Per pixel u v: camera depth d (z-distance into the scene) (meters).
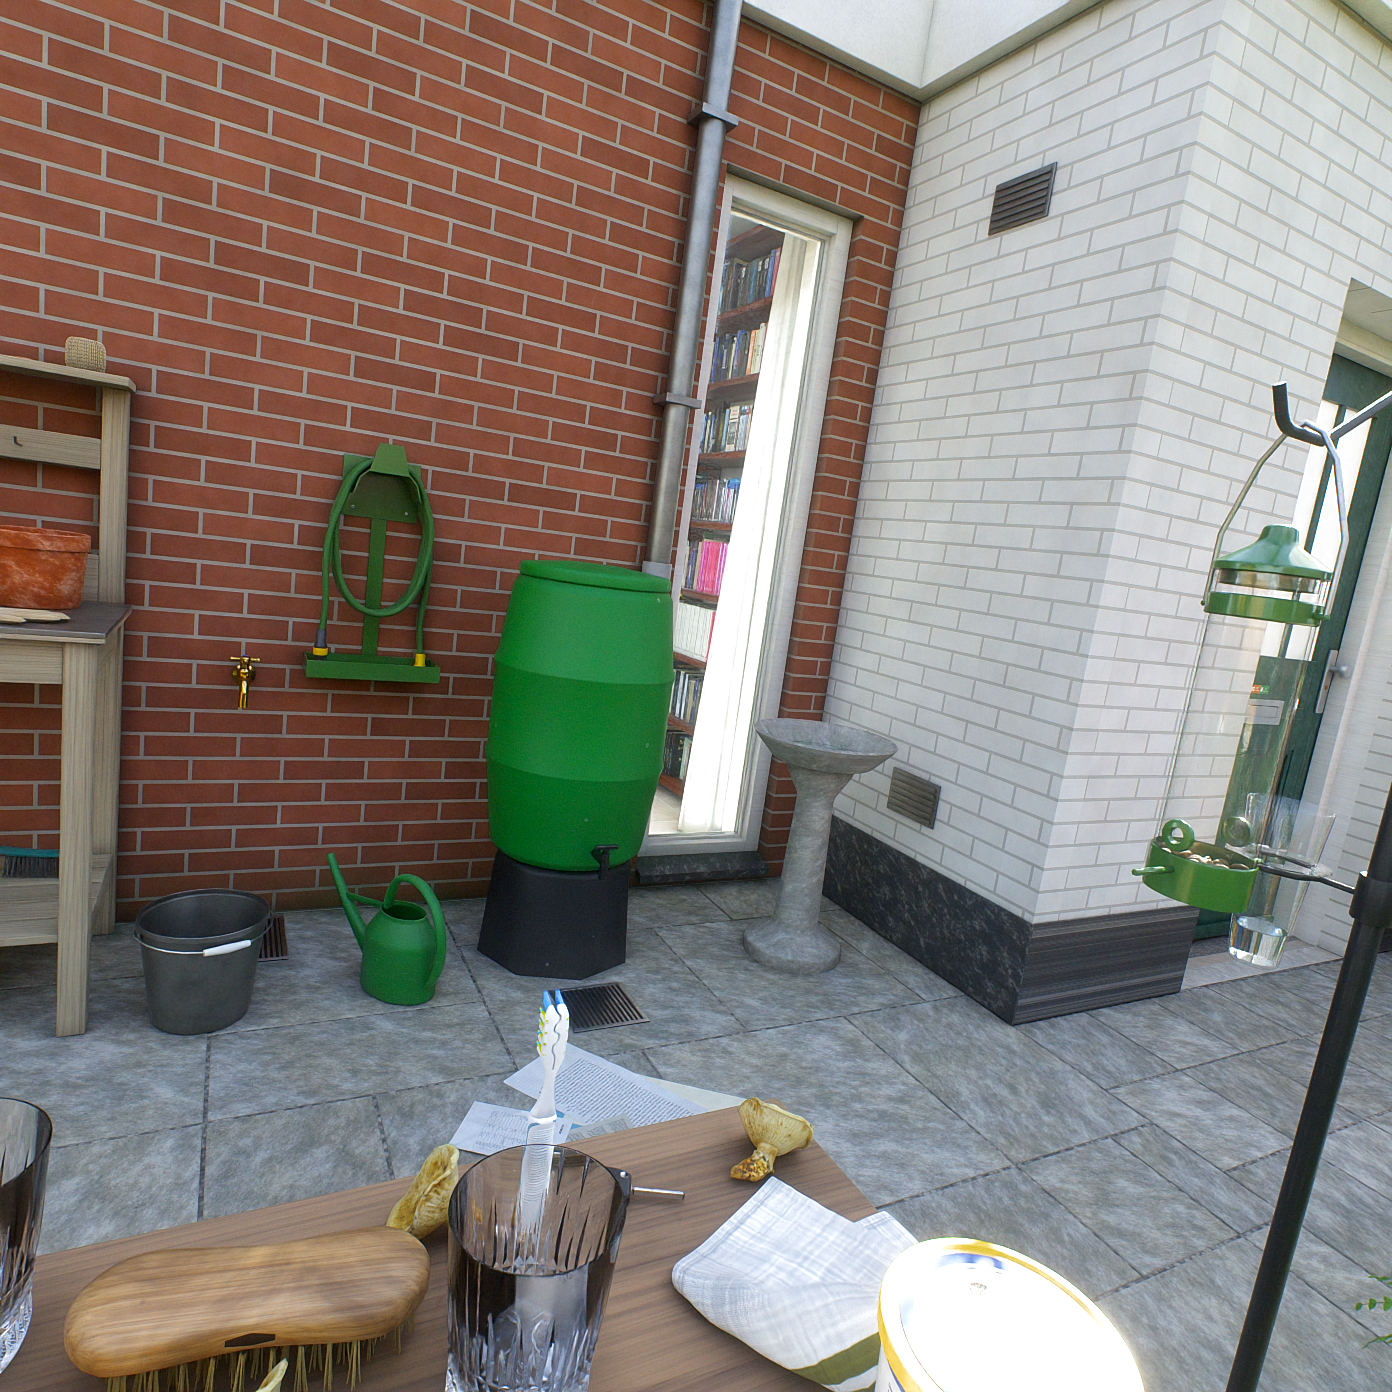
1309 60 2.175
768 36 2.618
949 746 2.668
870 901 2.950
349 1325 0.435
